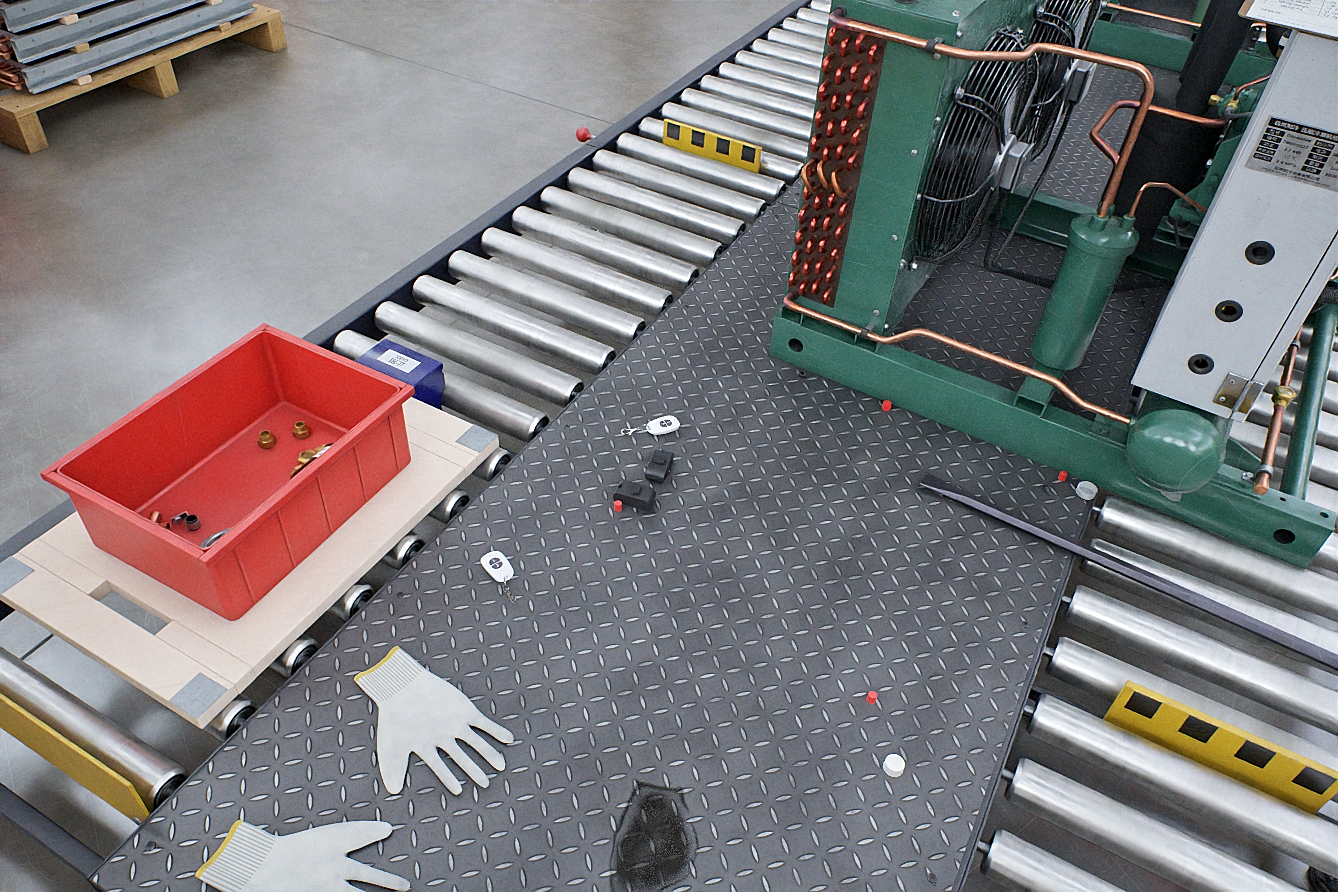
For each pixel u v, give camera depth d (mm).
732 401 1777
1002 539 1566
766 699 1328
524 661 1351
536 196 2313
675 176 2378
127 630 1321
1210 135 1770
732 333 1928
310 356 1549
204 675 1276
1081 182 2472
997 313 2028
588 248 2162
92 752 1224
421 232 2635
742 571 1488
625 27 3782
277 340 1567
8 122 2783
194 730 1542
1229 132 1708
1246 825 1254
